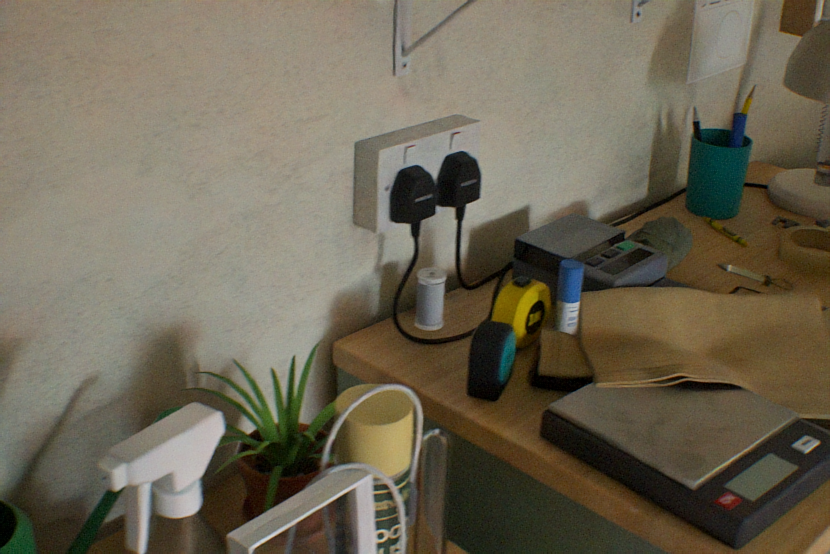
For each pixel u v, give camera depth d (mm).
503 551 1037
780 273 1314
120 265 933
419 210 1099
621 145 1435
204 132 951
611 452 920
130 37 868
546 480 960
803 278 1303
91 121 867
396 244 1180
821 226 1432
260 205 1025
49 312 896
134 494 687
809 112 1827
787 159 1821
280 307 1086
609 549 937
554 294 1197
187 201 962
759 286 1279
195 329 1017
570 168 1368
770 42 1645
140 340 974
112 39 856
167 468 692
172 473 700
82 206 887
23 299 875
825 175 1511
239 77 959
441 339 1127
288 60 992
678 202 1509
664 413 959
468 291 1239
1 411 893
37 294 883
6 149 822
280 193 1038
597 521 938
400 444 817
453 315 1186
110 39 855
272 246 1052
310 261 1096
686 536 865
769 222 1458
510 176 1285
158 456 681
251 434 1006
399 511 831
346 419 807
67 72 838
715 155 1419
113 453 671
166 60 899
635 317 1113
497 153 1253
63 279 896
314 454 964
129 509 693
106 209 905
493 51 1191
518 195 1308
